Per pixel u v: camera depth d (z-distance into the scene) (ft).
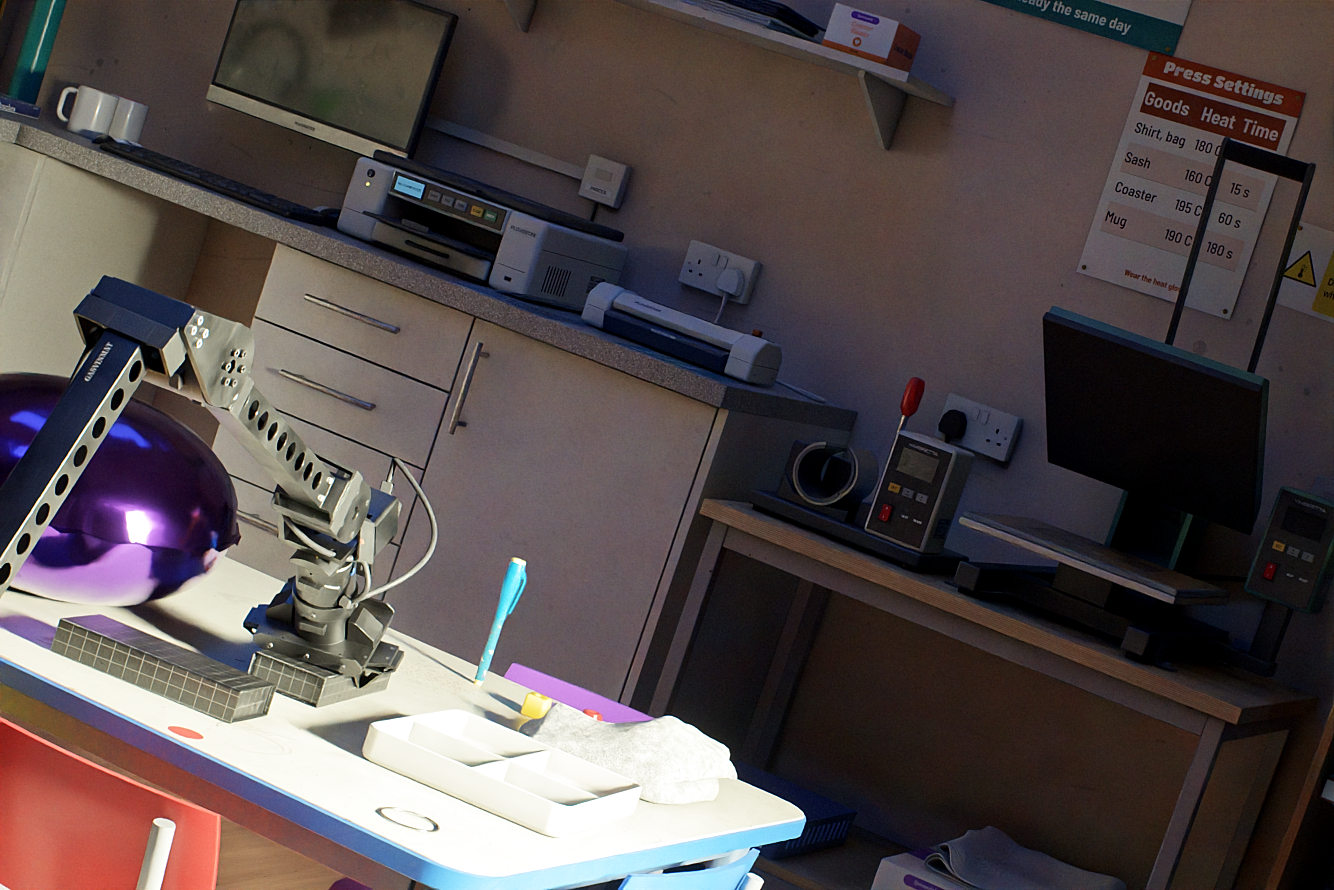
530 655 15.157
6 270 16.671
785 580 16.363
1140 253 15.811
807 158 16.663
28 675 7.663
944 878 14.520
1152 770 15.700
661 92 17.065
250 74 17.641
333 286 15.733
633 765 8.658
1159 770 15.684
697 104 16.965
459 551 15.354
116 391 6.670
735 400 14.755
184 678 7.851
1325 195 15.412
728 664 16.011
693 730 8.890
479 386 15.337
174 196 16.027
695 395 14.667
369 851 7.213
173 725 7.595
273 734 7.883
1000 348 16.140
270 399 15.877
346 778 7.668
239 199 16.185
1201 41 15.721
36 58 18.350
